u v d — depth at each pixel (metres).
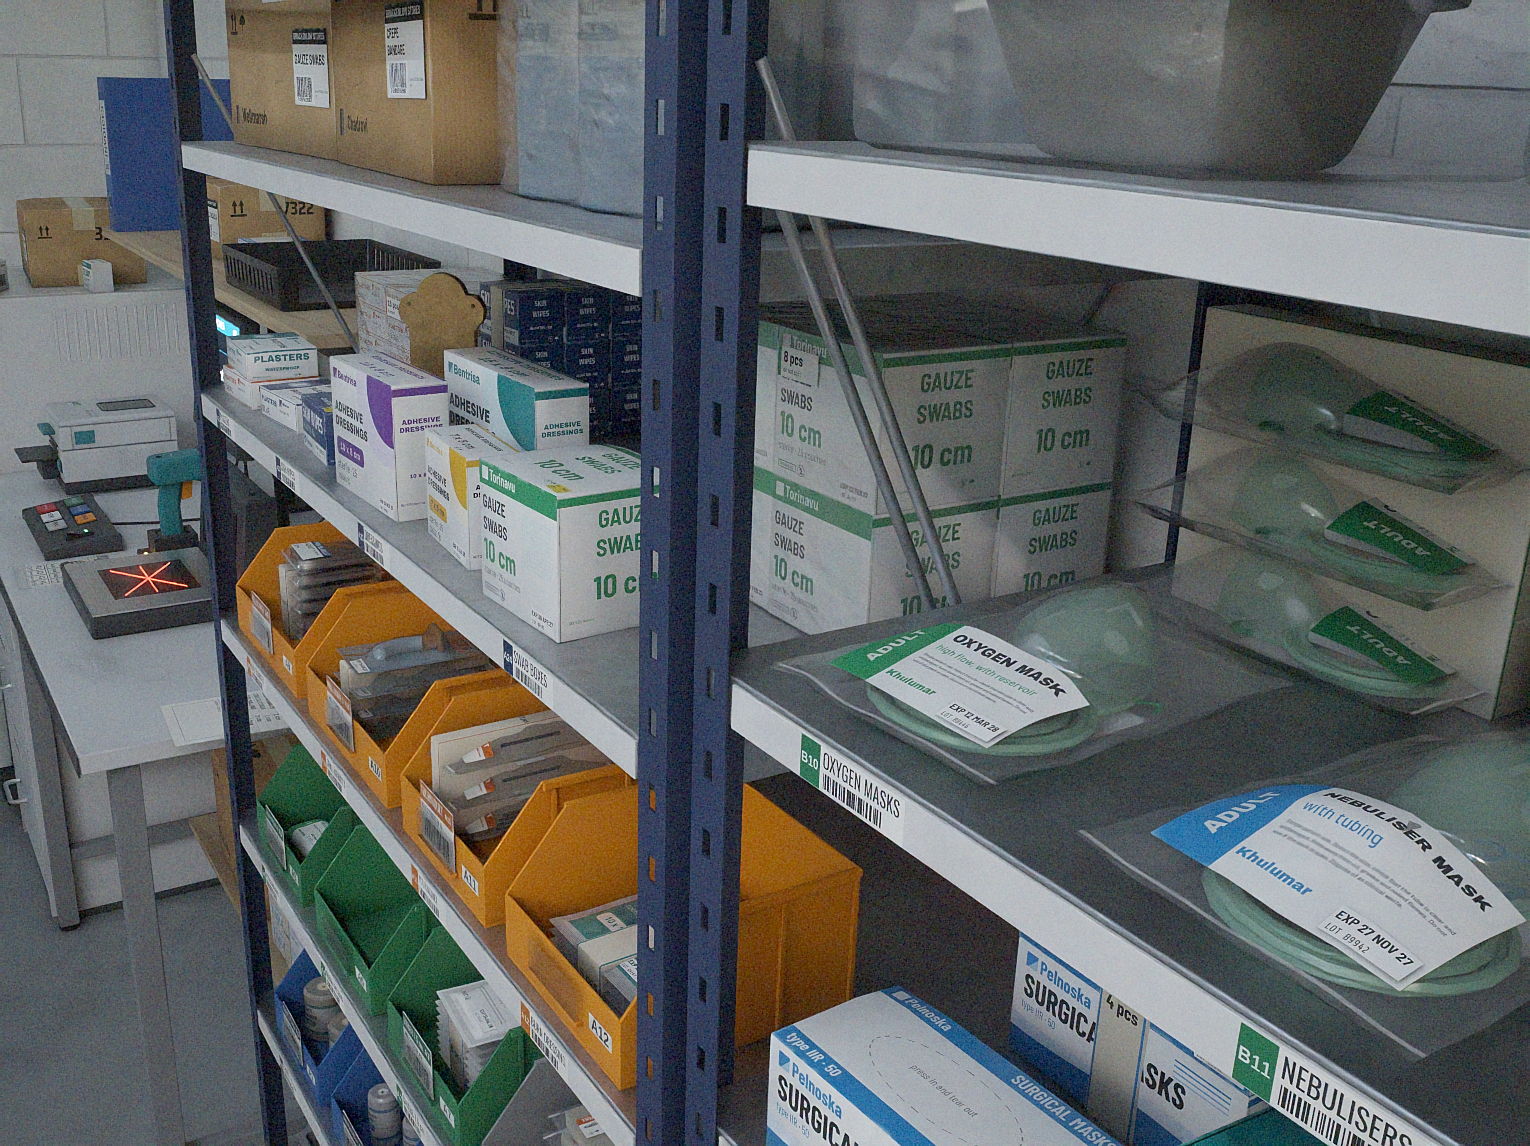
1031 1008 0.952
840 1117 0.802
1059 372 1.053
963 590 1.062
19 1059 2.721
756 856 1.238
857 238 0.886
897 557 1.018
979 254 0.900
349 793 1.490
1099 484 1.109
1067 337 1.053
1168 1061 0.853
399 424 1.291
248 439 1.635
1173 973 0.548
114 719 2.065
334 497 1.391
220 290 2.359
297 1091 1.940
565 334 1.583
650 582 0.859
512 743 1.357
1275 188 0.517
